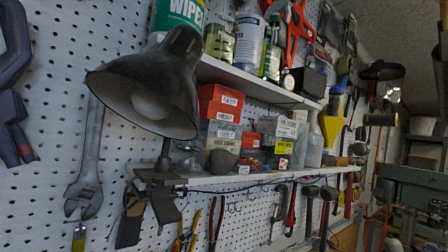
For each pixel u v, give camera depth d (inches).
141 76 7.07
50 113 13.21
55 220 13.94
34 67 12.50
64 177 14.03
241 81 18.48
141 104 8.91
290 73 25.28
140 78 7.00
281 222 33.95
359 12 39.67
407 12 37.72
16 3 10.37
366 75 56.50
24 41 10.58
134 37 16.86
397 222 71.17
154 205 11.44
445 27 25.39
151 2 16.69
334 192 38.03
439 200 46.97
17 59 10.42
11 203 12.51
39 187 13.22
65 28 13.28
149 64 7.68
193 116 8.51
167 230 19.79
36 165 13.01
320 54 33.93
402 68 44.29
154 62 7.88
